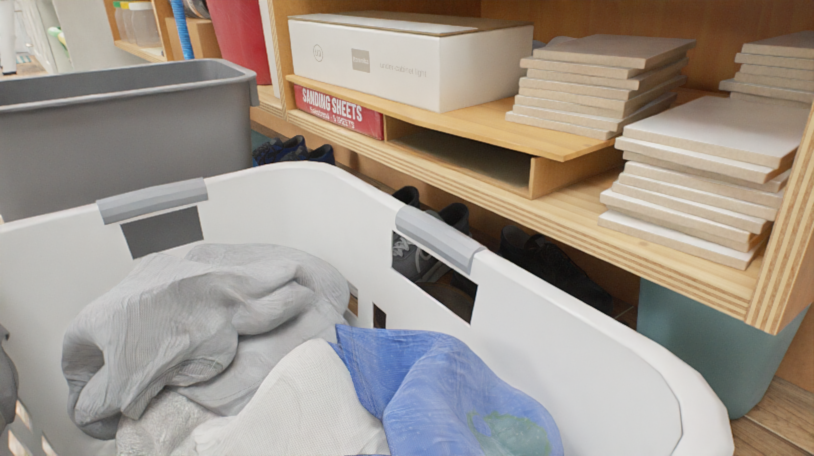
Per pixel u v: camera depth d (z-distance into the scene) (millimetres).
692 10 690
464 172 536
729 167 351
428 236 535
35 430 554
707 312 630
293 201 744
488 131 500
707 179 372
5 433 477
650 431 346
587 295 862
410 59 572
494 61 589
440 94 555
